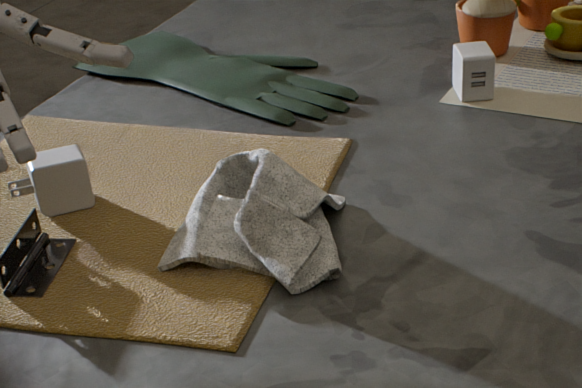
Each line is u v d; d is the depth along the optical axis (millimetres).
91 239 728
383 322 634
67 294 671
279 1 1133
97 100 930
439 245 705
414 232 720
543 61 962
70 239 726
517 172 786
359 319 637
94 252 713
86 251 715
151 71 963
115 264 699
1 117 703
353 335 624
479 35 952
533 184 770
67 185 747
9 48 3534
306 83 923
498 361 598
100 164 823
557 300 646
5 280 669
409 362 600
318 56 996
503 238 709
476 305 645
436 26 1050
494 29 947
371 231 723
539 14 1009
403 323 632
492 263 684
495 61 966
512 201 750
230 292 665
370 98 910
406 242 710
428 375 590
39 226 721
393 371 594
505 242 704
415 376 590
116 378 599
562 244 699
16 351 624
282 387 586
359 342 618
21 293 672
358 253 700
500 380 584
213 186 725
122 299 664
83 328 639
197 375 598
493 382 583
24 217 758
